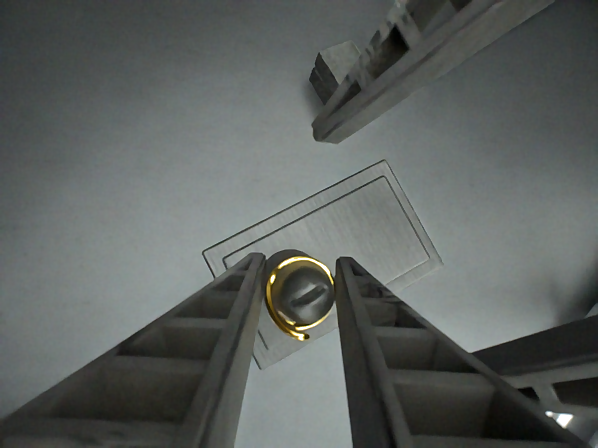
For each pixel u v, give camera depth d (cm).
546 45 49.7
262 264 9.6
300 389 32.6
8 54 34.7
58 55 35.6
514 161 43.8
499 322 38.2
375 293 8.4
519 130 45.1
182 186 34.9
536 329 38.9
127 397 5.4
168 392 5.3
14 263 30.5
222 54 39.3
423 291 37.3
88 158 33.8
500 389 5.1
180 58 38.2
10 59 34.6
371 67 7.5
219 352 5.6
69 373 29.4
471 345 36.9
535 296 39.8
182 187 34.9
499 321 38.2
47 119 33.9
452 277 38.4
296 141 38.6
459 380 5.2
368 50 7.1
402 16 6.6
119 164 34.3
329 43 42.5
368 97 7.3
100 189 33.4
